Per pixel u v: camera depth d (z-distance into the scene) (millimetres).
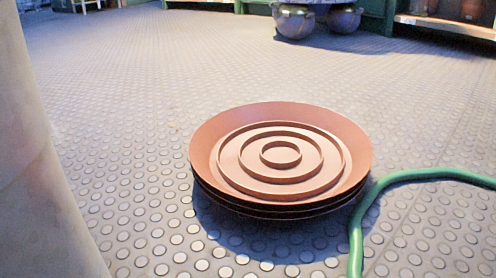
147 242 375
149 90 865
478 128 607
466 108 703
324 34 1500
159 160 545
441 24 1231
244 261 349
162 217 417
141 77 979
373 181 471
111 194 460
